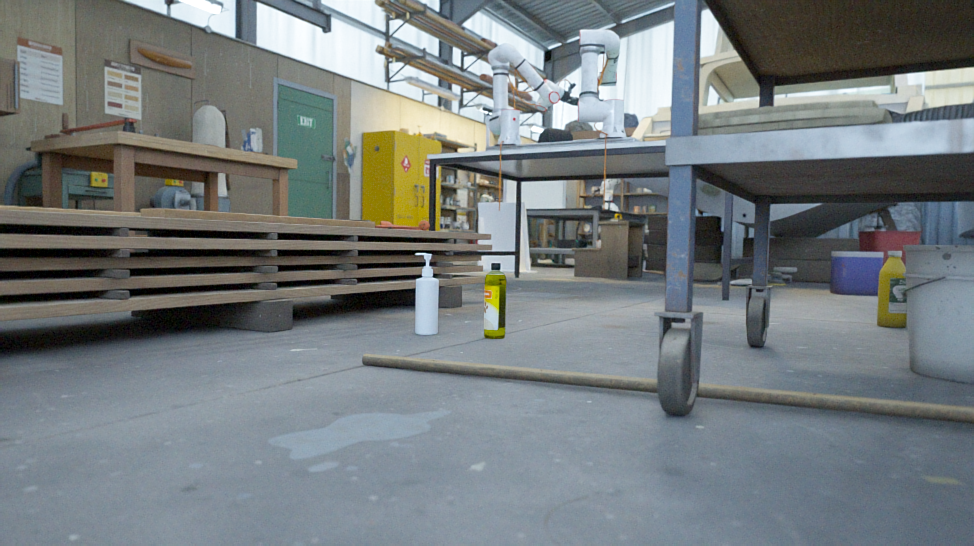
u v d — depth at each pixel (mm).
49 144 3626
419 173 9163
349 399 1107
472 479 741
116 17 5982
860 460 835
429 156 4281
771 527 628
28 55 5368
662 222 6851
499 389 1206
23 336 1732
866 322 2481
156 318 2147
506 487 718
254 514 635
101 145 3423
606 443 886
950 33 1406
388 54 9173
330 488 705
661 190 5010
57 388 1146
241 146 7223
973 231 8344
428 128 10254
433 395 1148
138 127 6201
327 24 6958
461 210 11177
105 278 1548
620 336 1957
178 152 3641
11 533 584
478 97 11964
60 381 1202
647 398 1157
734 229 12556
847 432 963
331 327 2035
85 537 579
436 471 764
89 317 2171
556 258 10041
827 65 1666
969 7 1256
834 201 1735
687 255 1004
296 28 8154
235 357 1482
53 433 883
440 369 1334
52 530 592
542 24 13060
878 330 2233
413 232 2521
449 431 929
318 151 8236
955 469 807
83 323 2016
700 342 1049
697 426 978
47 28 5488
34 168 5443
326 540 582
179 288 1928
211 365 1383
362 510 649
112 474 735
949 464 826
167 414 990
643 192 13180
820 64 1658
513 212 6329
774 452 861
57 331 1835
